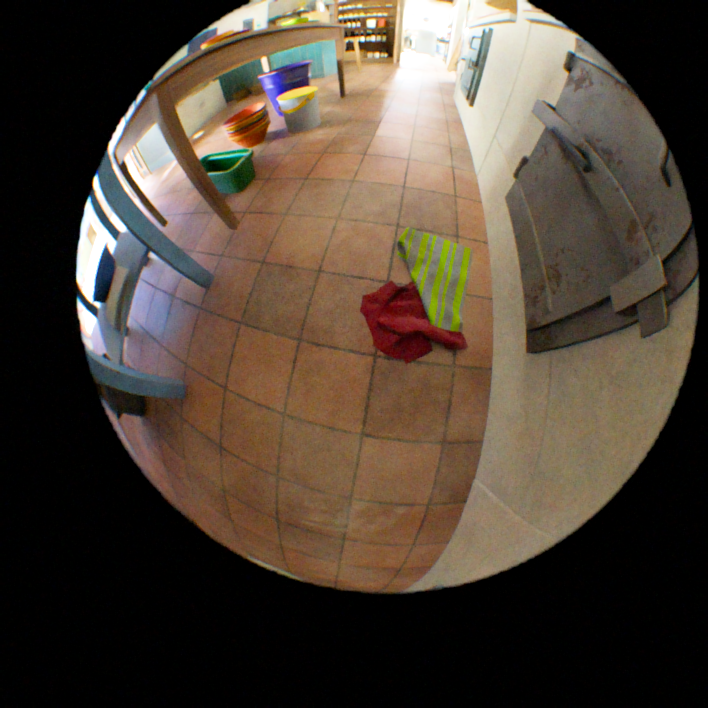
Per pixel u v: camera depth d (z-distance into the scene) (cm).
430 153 91.5
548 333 29.4
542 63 21.3
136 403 25.2
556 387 25.9
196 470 27.5
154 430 27.7
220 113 157.1
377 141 94.6
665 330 6.2
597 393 16.2
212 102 138.8
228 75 133.7
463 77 89.5
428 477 38.6
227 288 58.1
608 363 16.1
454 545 21.5
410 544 25.5
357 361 51.7
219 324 52.9
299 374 49.3
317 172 82.2
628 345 13.1
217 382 45.2
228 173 62.8
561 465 15.5
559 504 8.9
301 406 45.7
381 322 54.5
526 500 16.8
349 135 97.4
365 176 81.1
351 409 46.4
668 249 5.3
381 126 103.2
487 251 67.7
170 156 101.0
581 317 22.1
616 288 12.4
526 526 10.2
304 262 63.1
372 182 79.6
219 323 53.0
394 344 52.6
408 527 29.9
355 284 60.7
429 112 118.5
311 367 50.3
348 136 96.8
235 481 31.0
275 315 55.6
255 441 39.5
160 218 64.9
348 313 57.0
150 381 26.2
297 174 81.8
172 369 43.5
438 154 91.6
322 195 75.8
